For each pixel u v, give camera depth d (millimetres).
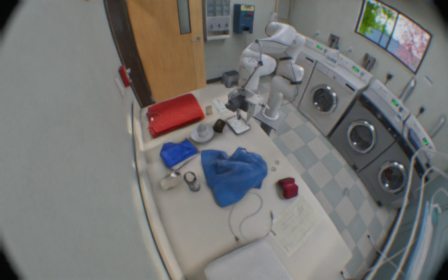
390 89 1123
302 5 1742
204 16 1598
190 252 433
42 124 111
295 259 406
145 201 462
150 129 758
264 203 559
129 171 475
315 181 1521
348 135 1496
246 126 806
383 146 1059
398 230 748
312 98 1869
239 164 582
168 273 329
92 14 285
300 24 2055
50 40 101
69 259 73
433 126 524
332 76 1448
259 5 1790
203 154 694
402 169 802
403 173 788
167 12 1173
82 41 250
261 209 543
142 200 479
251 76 431
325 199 1375
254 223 509
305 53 1666
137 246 280
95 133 310
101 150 321
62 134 168
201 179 622
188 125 814
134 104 805
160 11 1125
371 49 1145
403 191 795
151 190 560
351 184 1457
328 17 1483
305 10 1765
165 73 1788
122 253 206
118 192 333
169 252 391
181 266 395
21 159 56
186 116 808
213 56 2294
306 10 1748
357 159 1474
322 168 1626
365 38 1131
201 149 717
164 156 646
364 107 1190
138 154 585
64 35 148
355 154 1492
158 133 759
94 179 243
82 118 255
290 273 371
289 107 2331
